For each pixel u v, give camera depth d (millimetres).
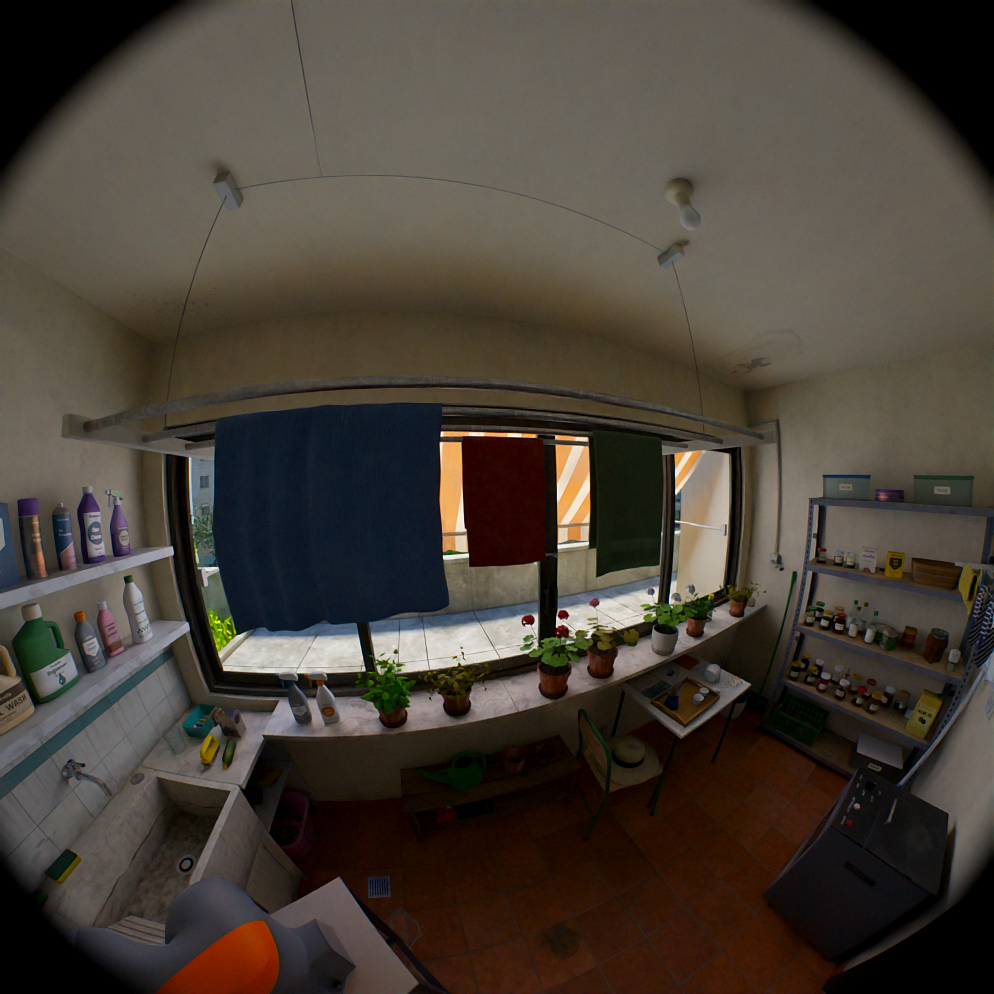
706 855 710
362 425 420
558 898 690
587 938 465
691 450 796
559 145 365
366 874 772
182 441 408
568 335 1371
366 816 1152
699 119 208
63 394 322
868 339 661
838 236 311
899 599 776
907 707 548
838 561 1132
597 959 362
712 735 1576
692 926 384
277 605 391
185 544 964
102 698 396
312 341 1021
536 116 290
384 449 432
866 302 473
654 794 1135
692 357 1499
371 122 270
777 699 1565
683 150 301
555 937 492
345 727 990
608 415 1472
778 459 1699
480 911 642
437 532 461
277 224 483
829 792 667
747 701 1745
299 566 400
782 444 1663
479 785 1169
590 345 1414
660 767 1100
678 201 431
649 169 387
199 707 852
